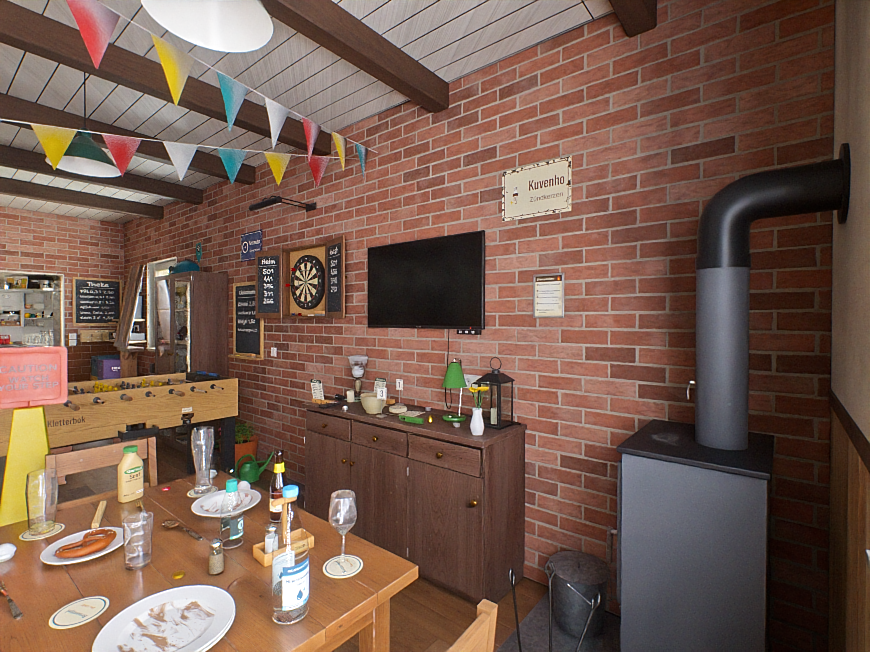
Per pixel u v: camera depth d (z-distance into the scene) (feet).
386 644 3.825
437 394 9.060
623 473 4.661
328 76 8.586
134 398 9.879
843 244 4.256
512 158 7.915
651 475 4.486
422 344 9.308
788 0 5.435
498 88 8.097
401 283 9.364
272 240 13.083
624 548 4.659
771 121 5.551
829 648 5.096
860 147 3.361
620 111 6.713
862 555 3.129
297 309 12.150
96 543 4.002
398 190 9.735
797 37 5.384
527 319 7.741
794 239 5.410
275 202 10.361
